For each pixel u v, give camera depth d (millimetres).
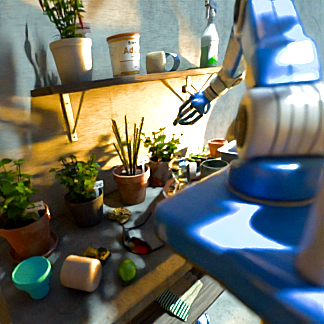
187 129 1241
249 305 244
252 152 313
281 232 268
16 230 578
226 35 1204
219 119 1412
